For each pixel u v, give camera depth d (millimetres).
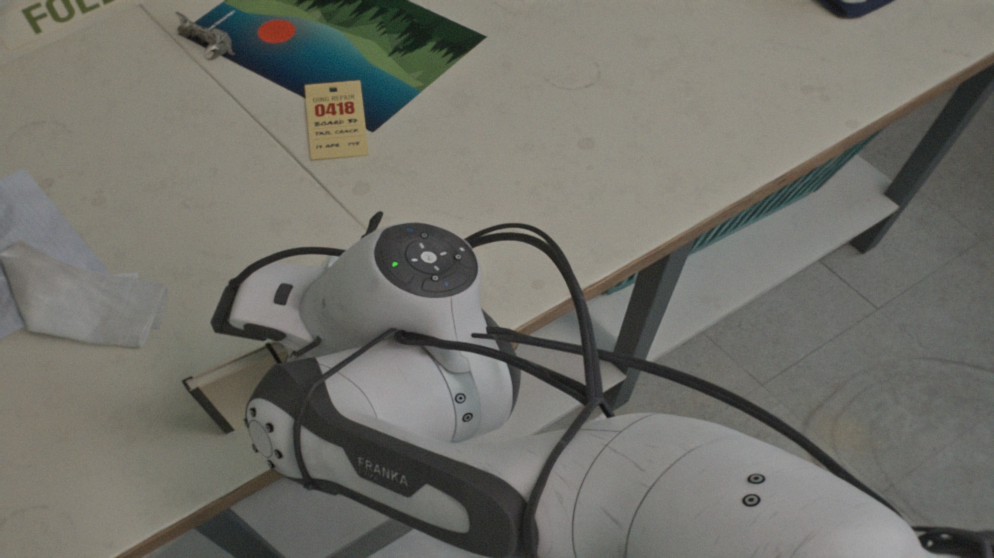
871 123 1234
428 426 706
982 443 1949
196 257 1141
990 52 1292
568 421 1977
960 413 1980
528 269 1132
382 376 698
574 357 1807
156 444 1032
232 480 1013
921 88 1260
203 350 1084
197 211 1172
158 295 1107
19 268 1107
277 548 1640
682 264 1416
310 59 1284
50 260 1138
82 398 1057
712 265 1899
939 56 1287
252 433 702
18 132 1230
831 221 1946
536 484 551
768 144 1217
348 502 1678
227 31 1309
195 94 1257
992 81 1587
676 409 1989
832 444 1951
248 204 1176
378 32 1306
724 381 2018
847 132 1226
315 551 1637
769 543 469
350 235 1155
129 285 1111
